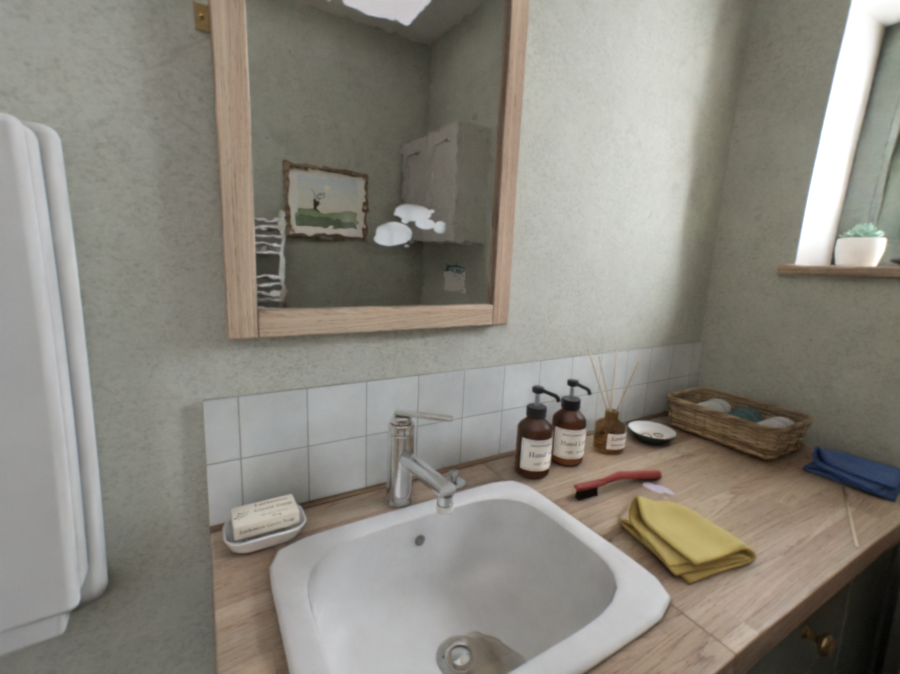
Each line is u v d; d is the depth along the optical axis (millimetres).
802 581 591
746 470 900
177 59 536
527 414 826
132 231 541
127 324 554
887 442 953
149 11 517
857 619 838
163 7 522
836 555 650
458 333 824
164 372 584
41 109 484
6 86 469
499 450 920
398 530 656
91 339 538
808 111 1040
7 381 428
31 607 470
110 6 500
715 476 867
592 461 909
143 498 597
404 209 711
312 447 702
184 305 583
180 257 571
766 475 883
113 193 526
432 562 691
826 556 646
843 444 1013
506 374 893
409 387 778
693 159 1113
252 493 664
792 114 1065
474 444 881
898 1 980
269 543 595
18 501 449
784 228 1087
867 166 1106
